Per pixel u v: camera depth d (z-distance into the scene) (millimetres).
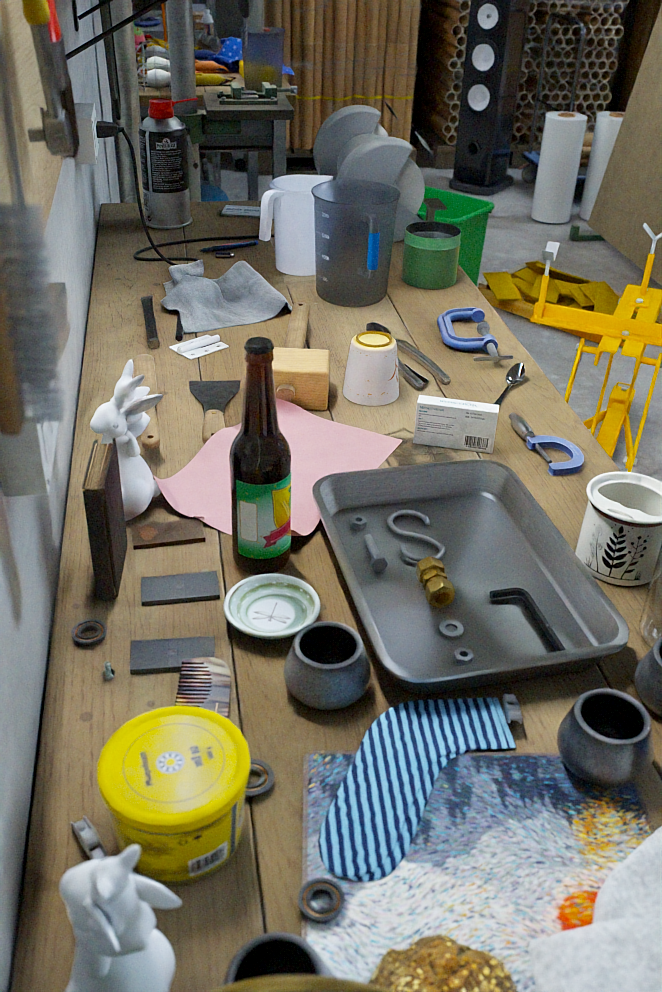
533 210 4868
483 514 1124
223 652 916
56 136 738
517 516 1103
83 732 826
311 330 1557
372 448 1244
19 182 590
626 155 4427
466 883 712
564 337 3659
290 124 5431
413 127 6381
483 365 1467
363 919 685
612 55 5493
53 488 1034
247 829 749
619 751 761
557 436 1289
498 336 1560
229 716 847
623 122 4474
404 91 5335
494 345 1491
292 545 1063
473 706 861
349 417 1315
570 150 4628
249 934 675
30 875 709
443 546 1054
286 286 1719
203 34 3915
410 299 1683
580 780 797
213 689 863
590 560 1025
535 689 887
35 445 724
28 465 733
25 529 835
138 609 964
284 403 1306
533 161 5282
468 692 881
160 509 1114
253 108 2722
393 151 1738
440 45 5589
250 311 1609
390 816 755
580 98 5588
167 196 1926
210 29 3850
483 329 1535
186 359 1451
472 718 848
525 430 1267
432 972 617
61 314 707
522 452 1250
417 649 926
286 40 5109
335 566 1034
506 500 1130
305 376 1296
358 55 5214
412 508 1130
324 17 5099
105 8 1951
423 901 699
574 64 5486
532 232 4719
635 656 929
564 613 978
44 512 956
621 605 994
